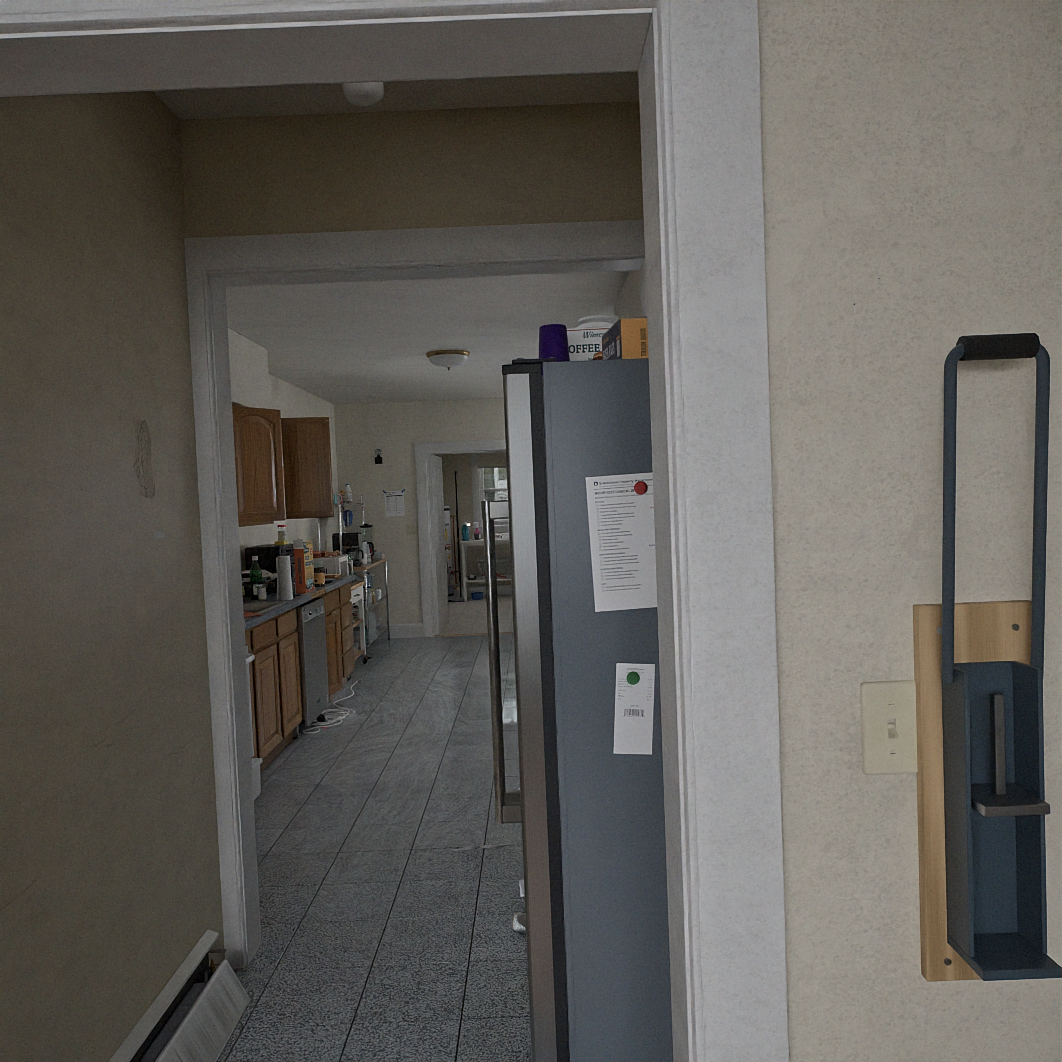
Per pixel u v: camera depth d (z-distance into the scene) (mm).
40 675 1882
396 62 1134
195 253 2787
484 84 2637
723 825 1061
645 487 1802
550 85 2660
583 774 1842
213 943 2687
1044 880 1009
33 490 1884
